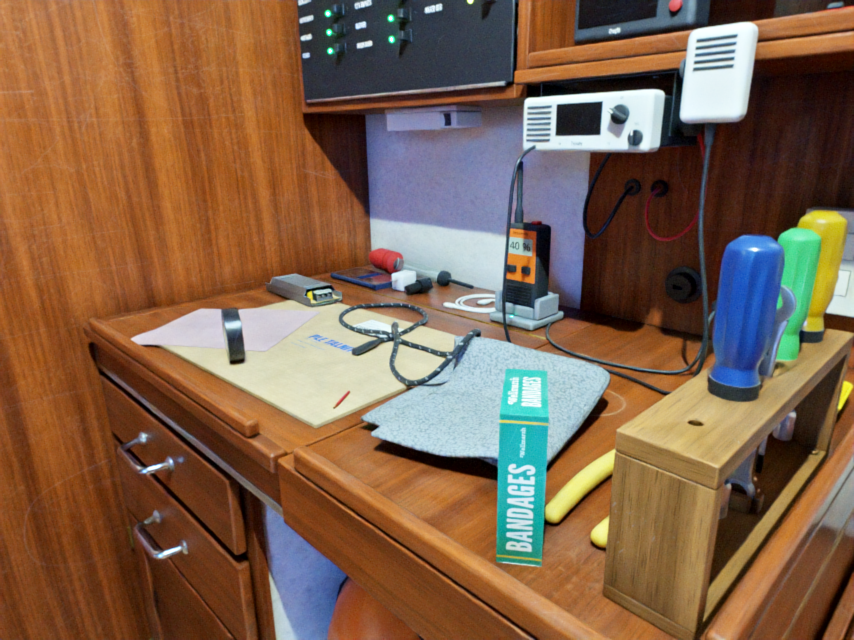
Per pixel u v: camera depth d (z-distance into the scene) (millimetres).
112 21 887
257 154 1090
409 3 851
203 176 1029
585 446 539
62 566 1001
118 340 788
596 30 703
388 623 648
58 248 898
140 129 944
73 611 1030
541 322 867
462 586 374
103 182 922
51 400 935
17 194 849
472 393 600
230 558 716
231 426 579
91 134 898
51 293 904
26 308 886
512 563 393
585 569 387
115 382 937
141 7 910
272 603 733
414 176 1176
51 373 927
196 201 1029
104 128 908
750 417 342
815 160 683
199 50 982
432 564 389
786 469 480
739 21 706
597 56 642
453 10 798
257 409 623
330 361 741
